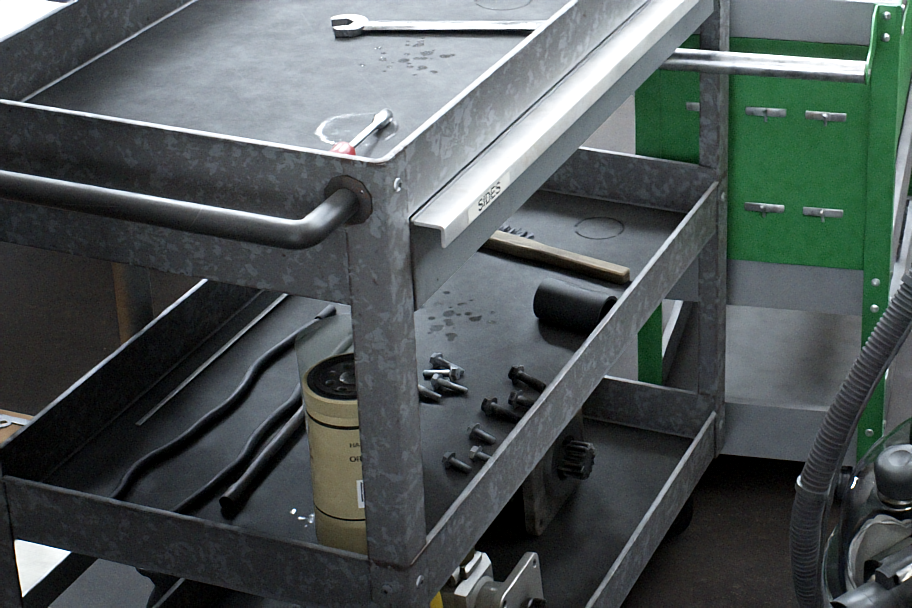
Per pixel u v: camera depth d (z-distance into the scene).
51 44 2.028
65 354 3.289
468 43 2.155
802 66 2.520
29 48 1.995
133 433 2.194
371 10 2.243
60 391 3.184
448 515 1.941
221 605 2.478
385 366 1.786
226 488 2.101
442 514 2.063
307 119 1.965
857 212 2.729
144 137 1.783
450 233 1.795
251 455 2.158
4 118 1.827
